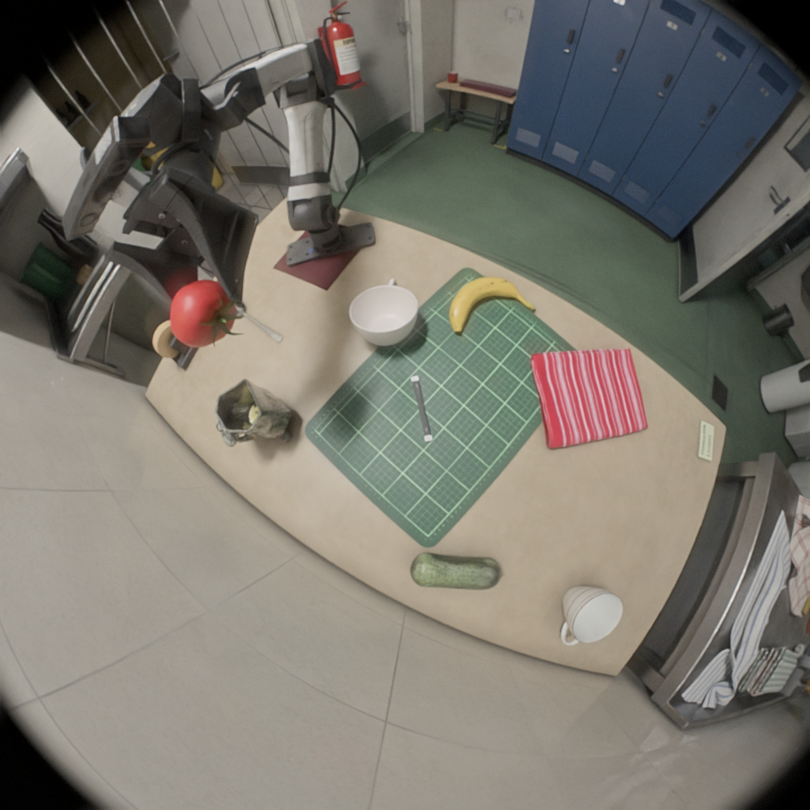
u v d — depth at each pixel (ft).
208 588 0.706
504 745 0.542
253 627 0.682
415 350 1.630
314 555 1.444
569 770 0.394
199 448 1.565
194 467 1.417
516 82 3.741
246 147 3.871
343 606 1.121
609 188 4.472
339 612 1.058
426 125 5.215
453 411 1.566
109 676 0.175
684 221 3.826
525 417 1.552
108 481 0.705
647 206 4.219
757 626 0.661
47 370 0.695
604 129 3.182
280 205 1.915
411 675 0.840
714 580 1.137
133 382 1.693
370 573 1.430
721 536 1.341
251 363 1.654
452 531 1.464
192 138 0.382
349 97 2.997
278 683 0.519
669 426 1.527
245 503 1.492
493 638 1.340
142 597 0.456
